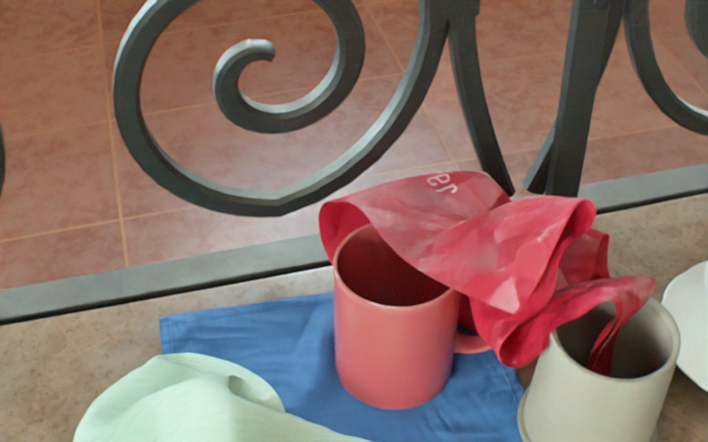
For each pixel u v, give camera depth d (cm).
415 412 64.5
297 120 68.6
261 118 67.7
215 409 57.8
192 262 76.8
